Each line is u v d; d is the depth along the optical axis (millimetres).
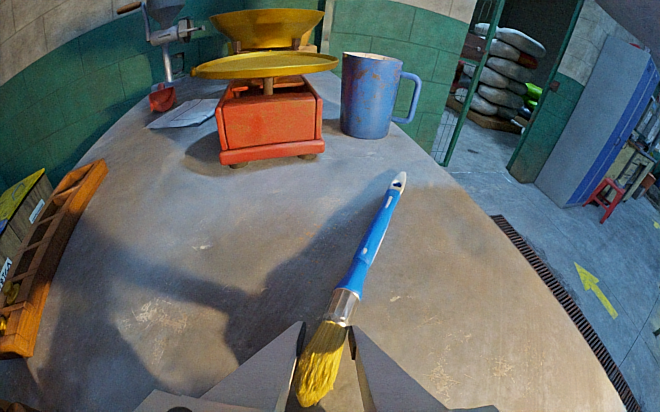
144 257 165
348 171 298
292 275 188
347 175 292
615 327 1326
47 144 434
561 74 1584
